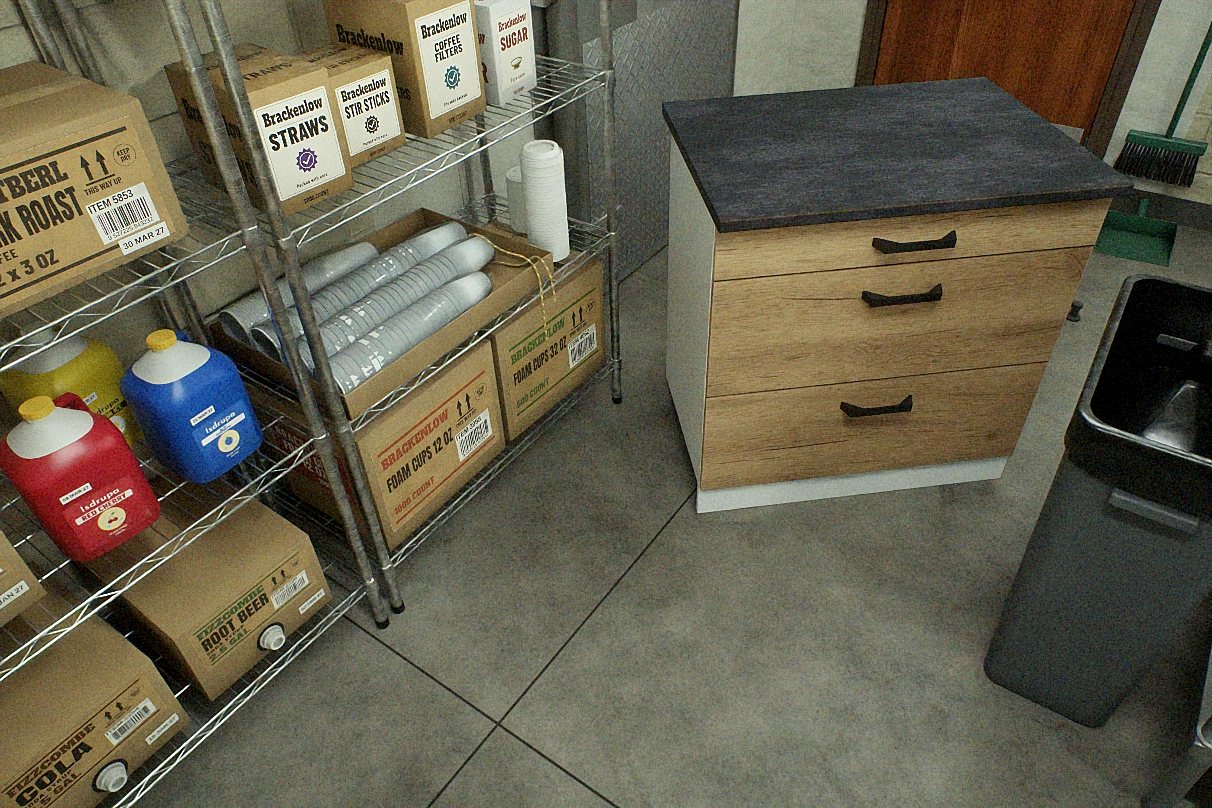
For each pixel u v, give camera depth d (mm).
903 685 1727
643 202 2871
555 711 1706
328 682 1773
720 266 1631
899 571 1950
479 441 1975
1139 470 1254
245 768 1634
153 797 1596
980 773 1582
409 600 1930
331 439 1684
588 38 2314
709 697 1719
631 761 1621
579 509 2132
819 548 2010
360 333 1663
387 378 1605
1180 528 1262
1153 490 1261
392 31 1474
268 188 1238
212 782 1615
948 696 1705
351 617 1899
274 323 1345
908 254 1669
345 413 1564
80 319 1544
